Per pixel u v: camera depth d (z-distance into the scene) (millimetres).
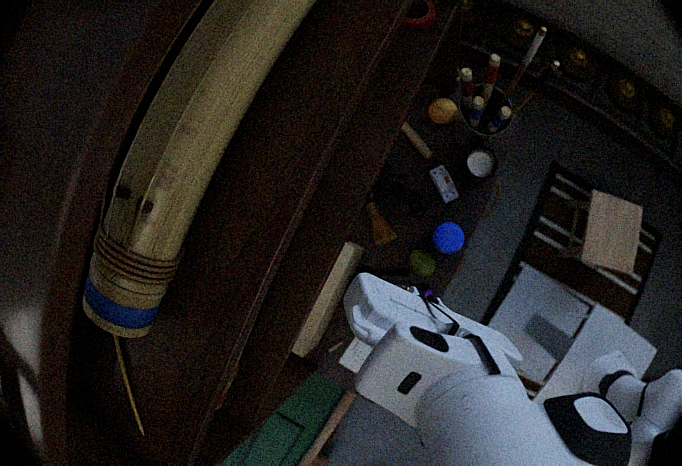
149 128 242
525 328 1452
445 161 858
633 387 522
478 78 1610
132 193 243
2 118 121
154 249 260
